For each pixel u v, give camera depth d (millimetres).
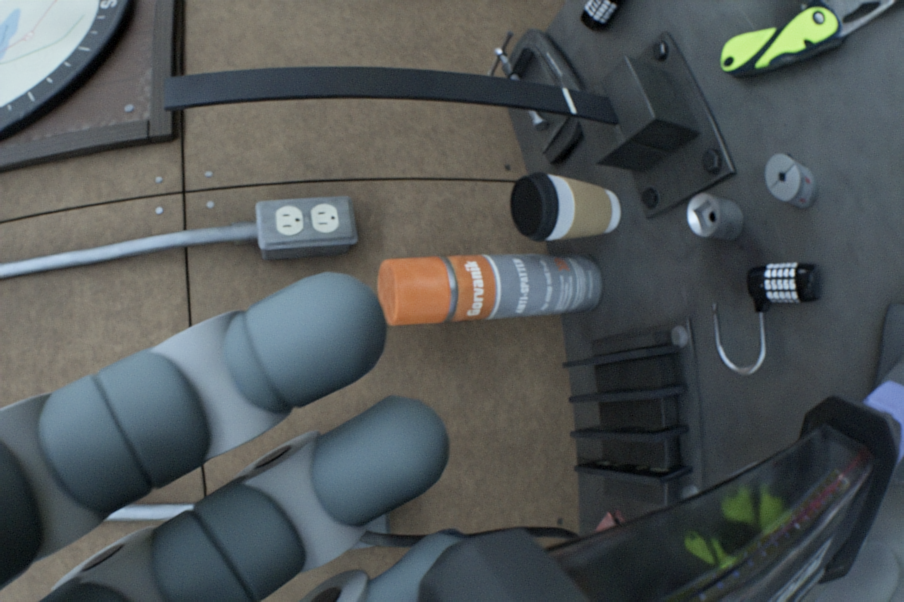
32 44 508
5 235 503
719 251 243
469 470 498
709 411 269
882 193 77
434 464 91
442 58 560
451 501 494
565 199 336
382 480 91
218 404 83
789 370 184
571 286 396
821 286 145
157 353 84
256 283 510
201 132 527
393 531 487
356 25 559
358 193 527
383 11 566
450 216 530
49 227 506
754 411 220
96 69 522
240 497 93
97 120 515
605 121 259
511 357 515
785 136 147
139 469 76
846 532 52
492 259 400
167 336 499
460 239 528
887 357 84
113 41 518
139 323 499
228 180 522
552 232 350
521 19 583
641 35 253
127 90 521
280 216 467
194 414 80
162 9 527
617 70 239
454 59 561
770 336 201
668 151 260
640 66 225
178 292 505
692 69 213
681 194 264
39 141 497
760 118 165
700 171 237
